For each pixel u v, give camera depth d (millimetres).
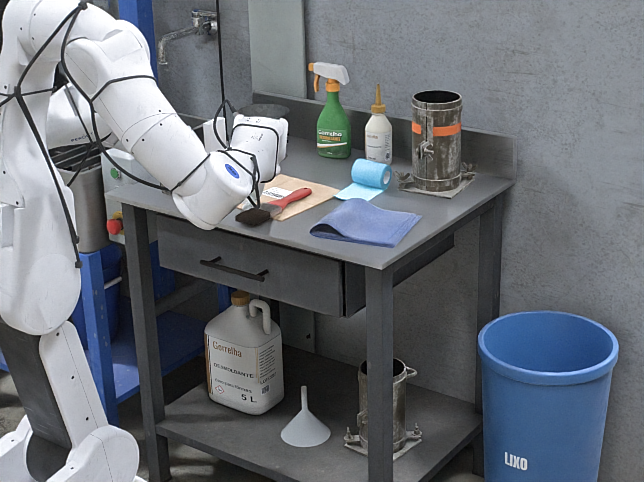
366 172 2633
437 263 2959
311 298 2452
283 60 3000
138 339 2823
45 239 1991
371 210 2504
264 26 2998
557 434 2500
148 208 2604
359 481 2657
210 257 2586
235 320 2876
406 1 2756
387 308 2368
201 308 3519
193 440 2835
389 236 2381
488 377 2547
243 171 1859
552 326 2701
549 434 2501
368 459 2514
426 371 3097
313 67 2791
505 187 2655
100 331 2892
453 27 2707
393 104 2875
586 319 2653
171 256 2657
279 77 3026
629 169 2571
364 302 2485
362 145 2891
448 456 2755
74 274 2064
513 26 2618
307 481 2663
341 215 2429
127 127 1773
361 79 2905
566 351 2708
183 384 3439
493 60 2676
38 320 2017
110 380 2958
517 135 2705
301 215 2518
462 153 2732
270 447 2794
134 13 3137
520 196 2755
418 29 2763
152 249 3409
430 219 2478
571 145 2634
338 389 3034
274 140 2054
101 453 2216
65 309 2064
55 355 2114
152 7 3227
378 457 2494
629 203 2599
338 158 2839
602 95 2550
